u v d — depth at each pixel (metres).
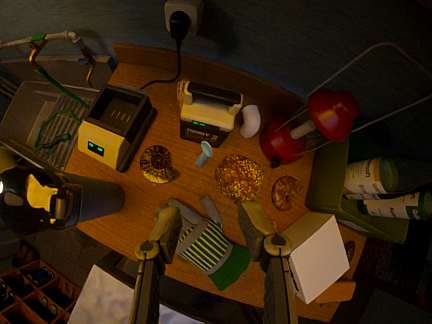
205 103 0.246
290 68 0.219
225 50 0.265
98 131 0.320
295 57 0.192
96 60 0.422
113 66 0.452
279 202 0.303
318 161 0.283
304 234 0.236
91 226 0.378
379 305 0.623
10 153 1.301
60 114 0.764
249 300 0.299
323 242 0.210
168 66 0.370
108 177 0.383
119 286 0.324
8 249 1.244
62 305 1.139
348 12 0.083
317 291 0.198
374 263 0.269
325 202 0.232
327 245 0.207
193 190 0.349
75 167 0.401
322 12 0.102
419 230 0.235
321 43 0.139
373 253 0.281
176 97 0.377
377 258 0.268
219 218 0.303
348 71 0.144
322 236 0.212
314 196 0.270
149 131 0.378
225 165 0.321
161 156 0.353
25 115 0.894
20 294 0.948
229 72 0.303
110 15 0.260
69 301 1.156
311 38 0.143
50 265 1.301
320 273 0.203
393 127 0.148
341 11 0.087
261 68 0.262
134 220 0.363
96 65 0.445
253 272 0.307
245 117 0.302
